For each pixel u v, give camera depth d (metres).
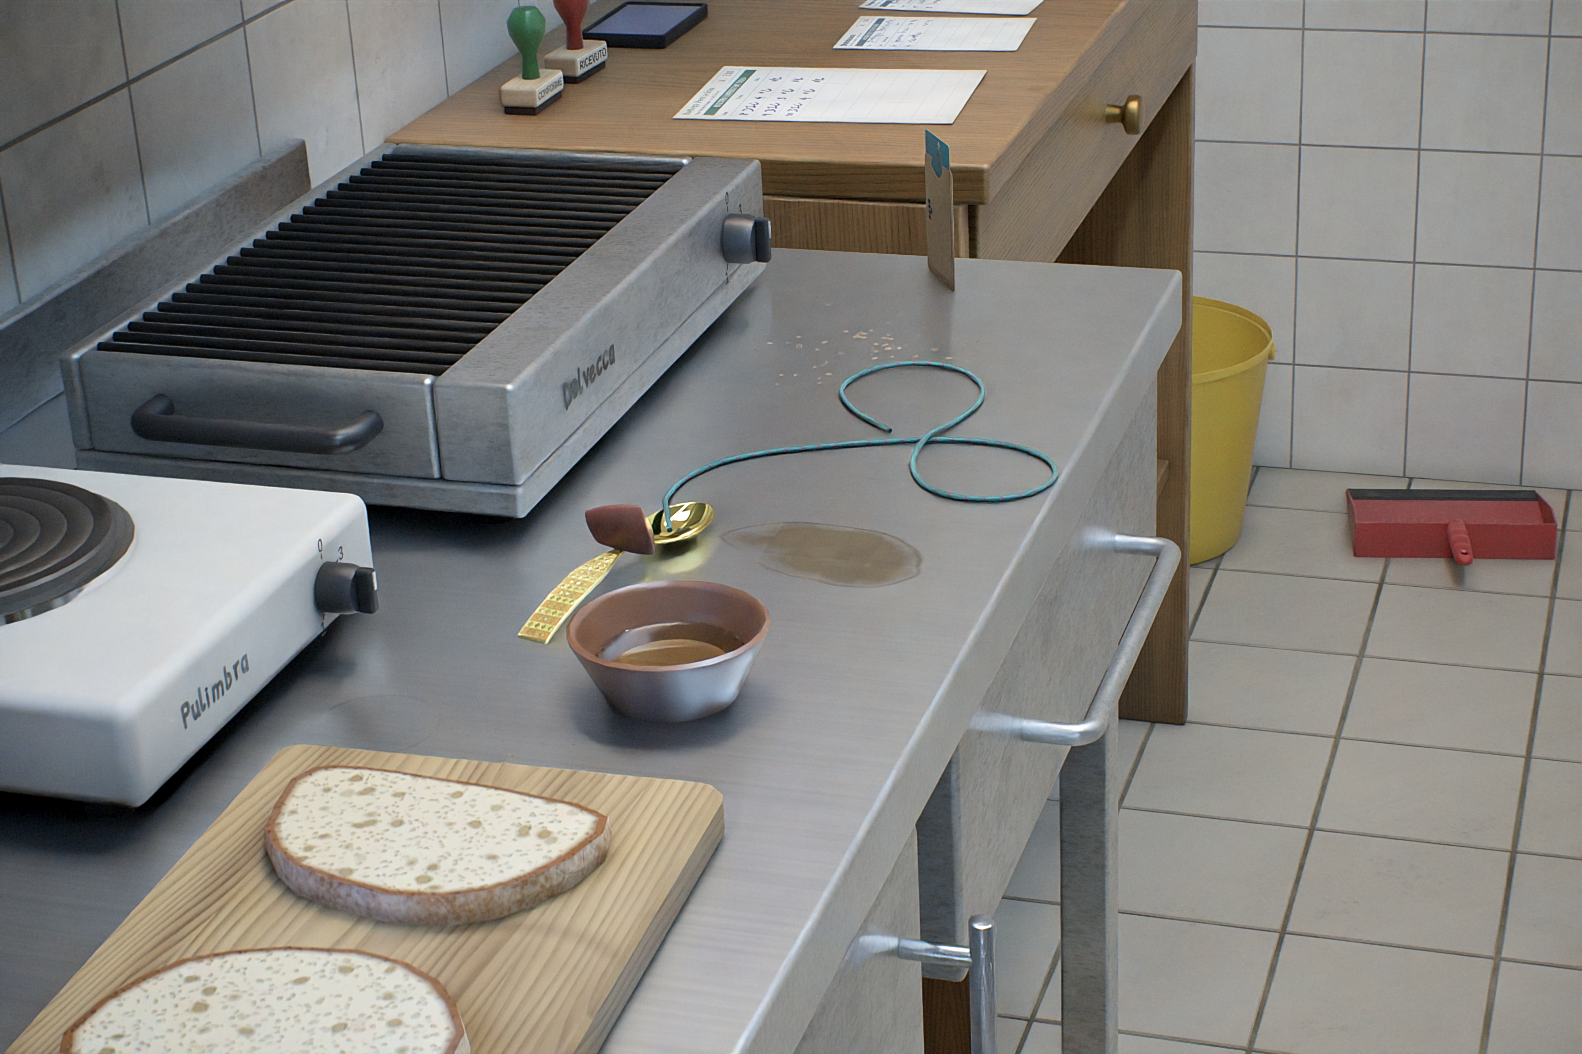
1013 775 1.432
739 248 1.660
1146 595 1.574
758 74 2.158
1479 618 3.295
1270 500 3.640
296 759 1.171
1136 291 1.719
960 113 2.034
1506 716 3.071
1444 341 3.594
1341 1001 2.582
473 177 1.726
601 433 1.501
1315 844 2.841
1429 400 3.633
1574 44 3.393
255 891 1.074
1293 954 2.658
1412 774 2.963
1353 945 2.667
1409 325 3.600
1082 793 1.886
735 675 1.221
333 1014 0.970
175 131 1.766
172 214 1.760
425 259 1.576
